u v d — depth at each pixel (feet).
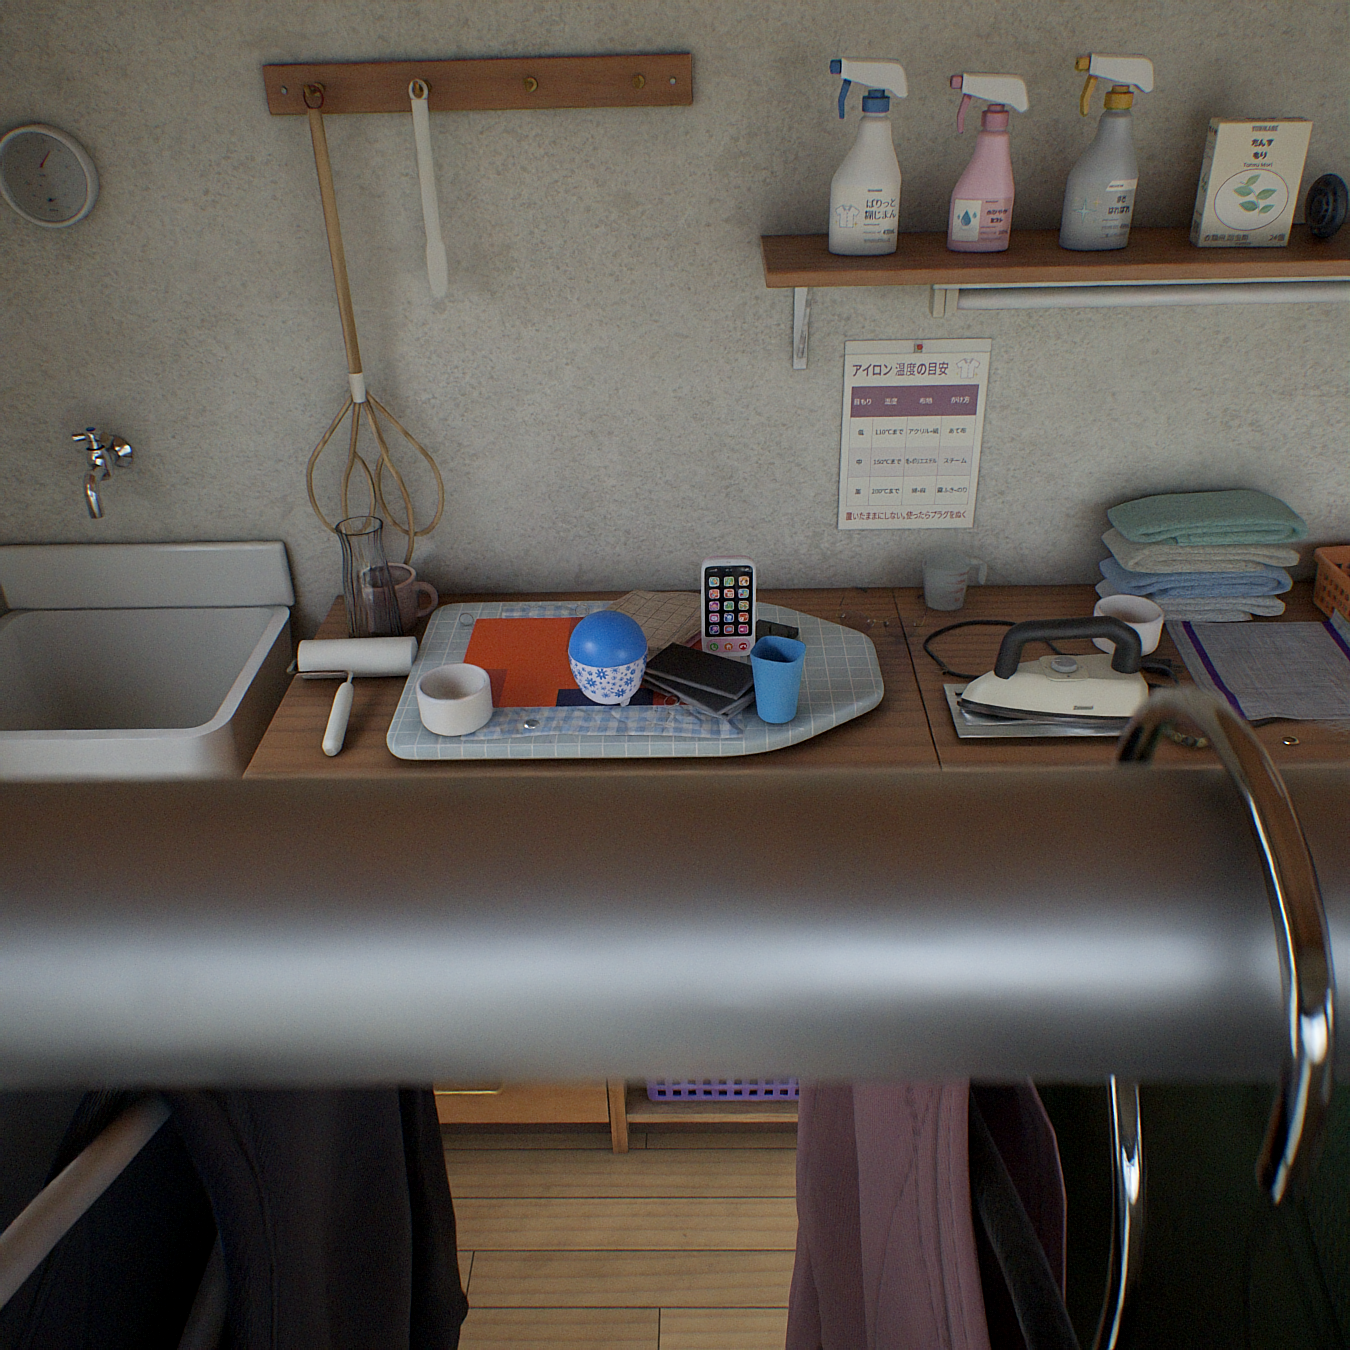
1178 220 5.838
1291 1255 0.798
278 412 6.374
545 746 5.424
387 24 5.483
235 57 5.558
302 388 6.309
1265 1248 0.827
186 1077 0.395
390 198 5.846
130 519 6.684
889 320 6.091
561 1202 6.490
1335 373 6.186
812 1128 1.299
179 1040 0.378
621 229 5.899
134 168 5.798
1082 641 6.258
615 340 6.162
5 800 0.400
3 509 6.667
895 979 0.366
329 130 5.702
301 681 6.119
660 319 6.107
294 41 5.522
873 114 5.257
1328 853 0.370
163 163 5.785
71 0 5.456
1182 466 6.441
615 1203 6.478
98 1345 0.884
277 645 6.589
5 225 5.935
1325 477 6.458
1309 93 5.561
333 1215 1.188
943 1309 0.721
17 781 0.414
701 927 0.368
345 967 0.371
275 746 5.651
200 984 0.372
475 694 5.419
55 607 6.874
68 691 7.088
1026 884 0.369
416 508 6.626
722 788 0.397
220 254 5.986
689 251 5.944
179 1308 1.026
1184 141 5.668
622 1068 0.386
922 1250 0.767
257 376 6.282
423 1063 0.385
